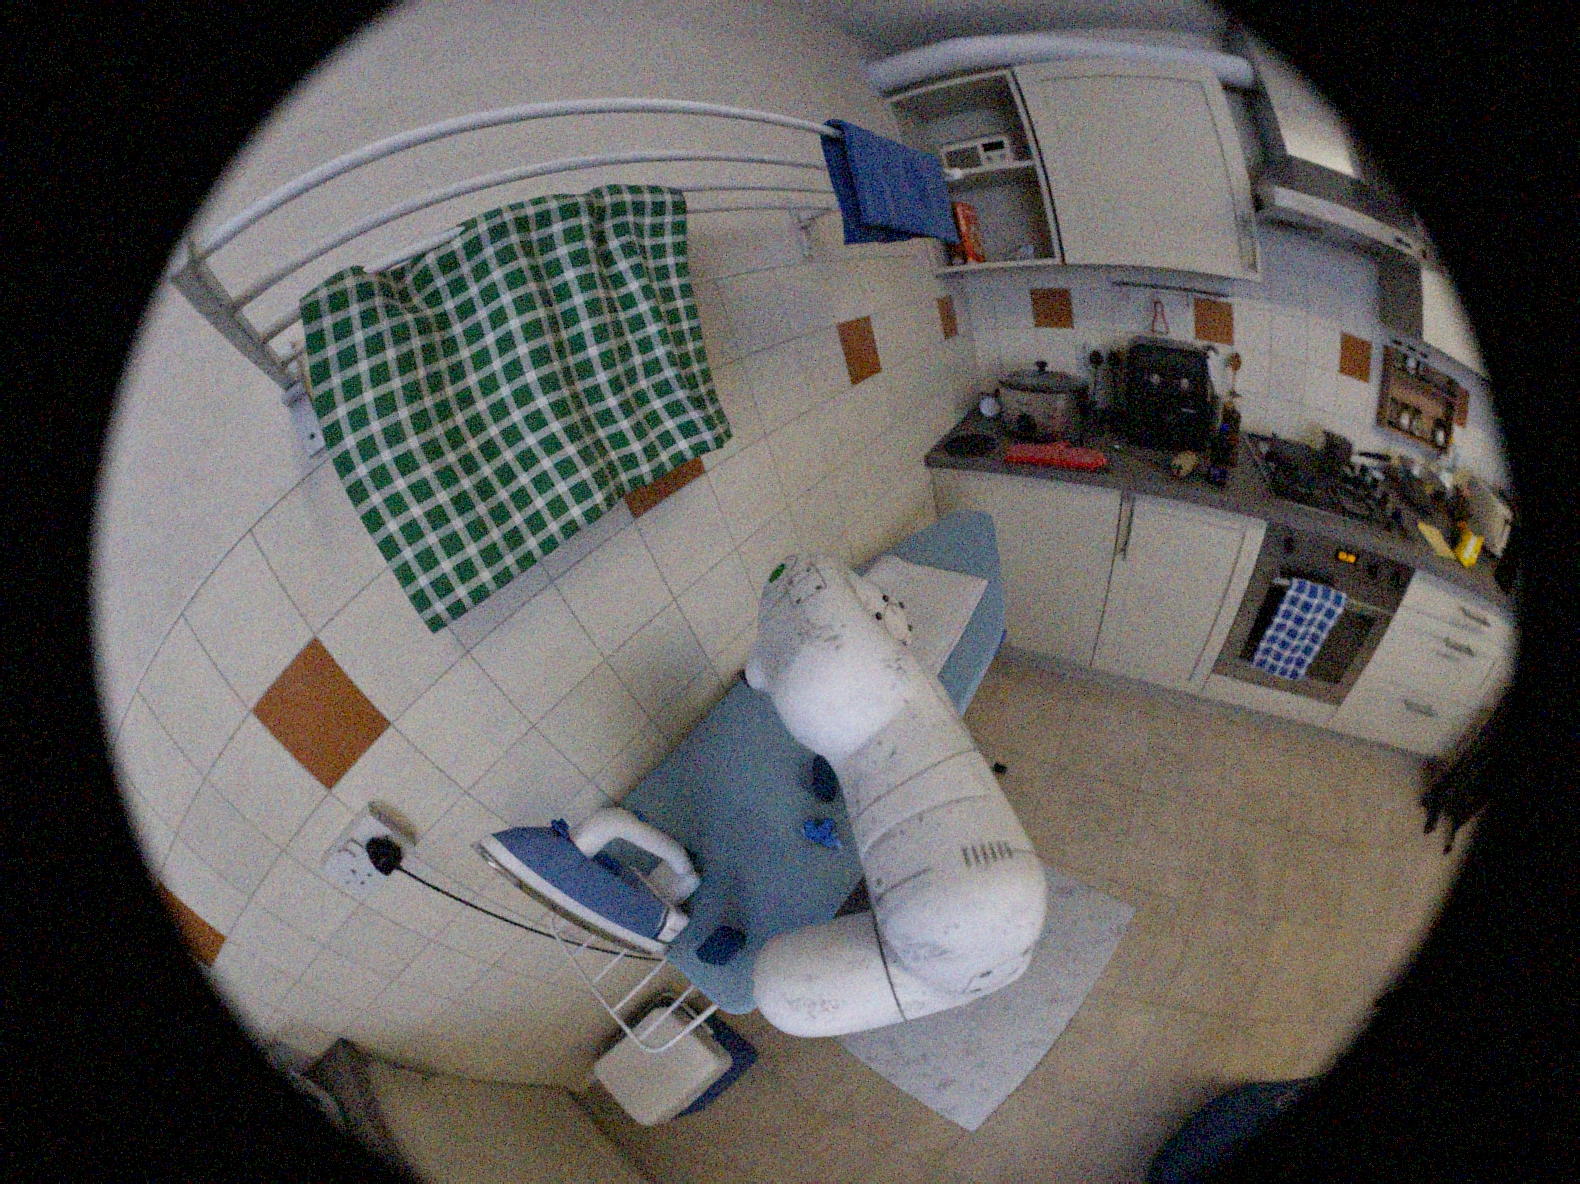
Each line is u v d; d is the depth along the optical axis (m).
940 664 0.685
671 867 0.471
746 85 0.481
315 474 0.259
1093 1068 0.462
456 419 0.266
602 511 0.373
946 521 1.020
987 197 1.042
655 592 0.673
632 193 0.304
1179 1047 0.376
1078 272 1.049
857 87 0.684
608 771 0.653
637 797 0.622
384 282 0.178
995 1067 0.303
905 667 0.231
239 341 0.075
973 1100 0.268
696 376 0.444
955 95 0.702
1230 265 0.540
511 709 0.510
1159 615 1.084
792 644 0.241
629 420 0.382
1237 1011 0.349
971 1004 0.398
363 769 0.333
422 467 0.243
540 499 0.339
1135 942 0.712
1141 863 0.891
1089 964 0.380
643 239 0.340
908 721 0.214
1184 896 0.739
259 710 0.212
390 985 0.286
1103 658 1.311
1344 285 0.349
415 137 0.071
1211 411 0.925
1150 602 1.086
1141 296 0.957
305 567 0.266
